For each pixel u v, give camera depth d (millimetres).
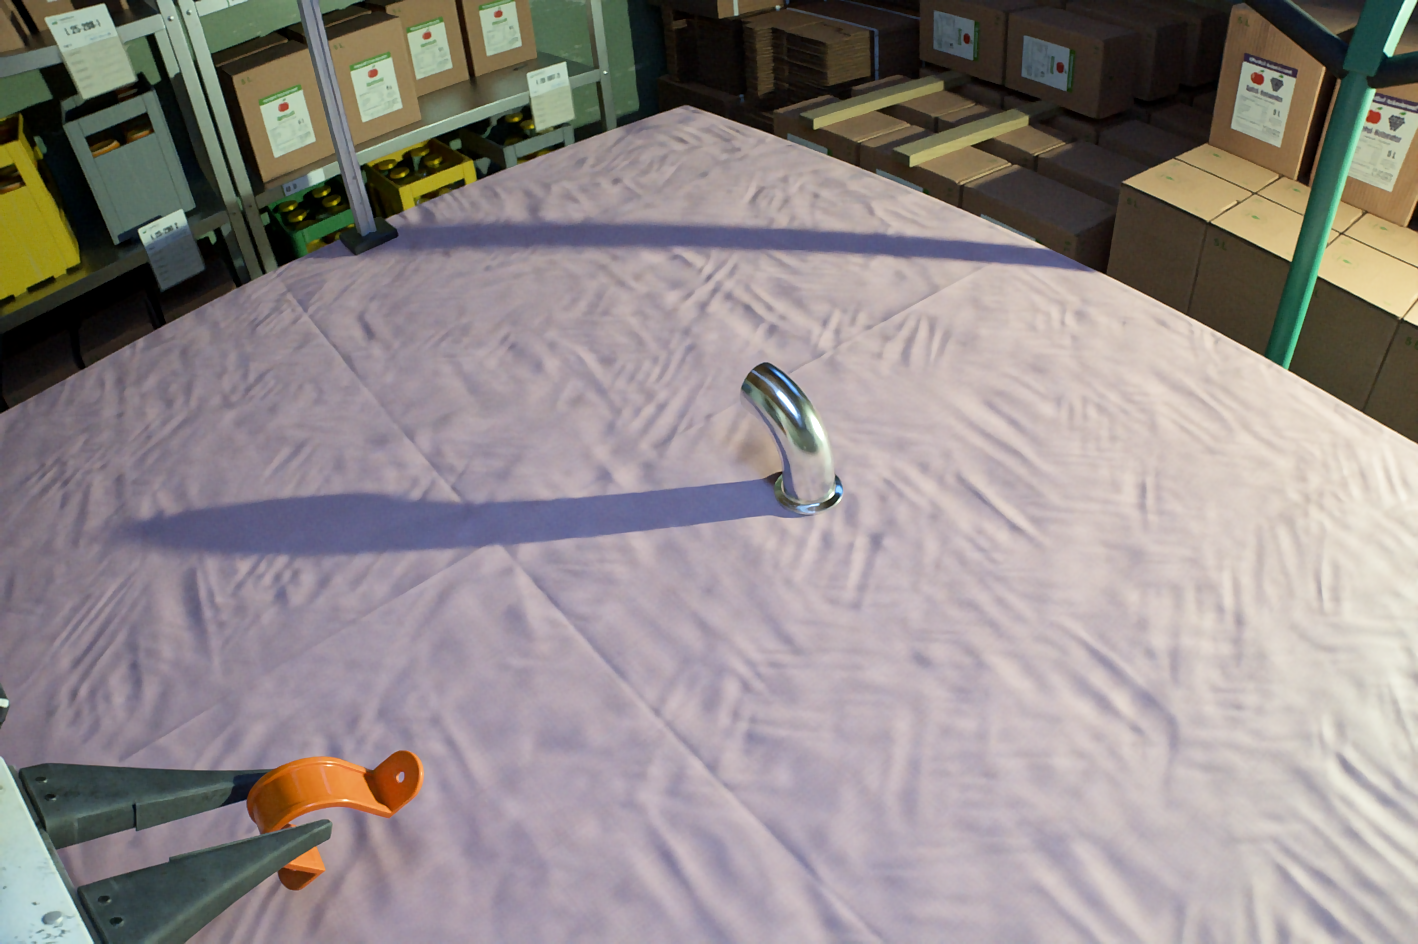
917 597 597
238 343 914
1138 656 544
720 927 443
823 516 658
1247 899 413
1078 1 1912
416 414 786
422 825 496
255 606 630
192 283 1877
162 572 662
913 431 720
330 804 375
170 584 651
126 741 540
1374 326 1035
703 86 2518
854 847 472
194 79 1527
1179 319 818
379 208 2294
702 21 2372
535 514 681
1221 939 400
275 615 622
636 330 854
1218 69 2007
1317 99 1213
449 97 2063
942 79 1968
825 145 1832
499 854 481
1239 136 1359
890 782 499
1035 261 907
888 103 1894
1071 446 694
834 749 519
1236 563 590
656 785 510
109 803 323
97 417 841
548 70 2022
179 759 530
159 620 623
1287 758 472
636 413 761
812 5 2324
